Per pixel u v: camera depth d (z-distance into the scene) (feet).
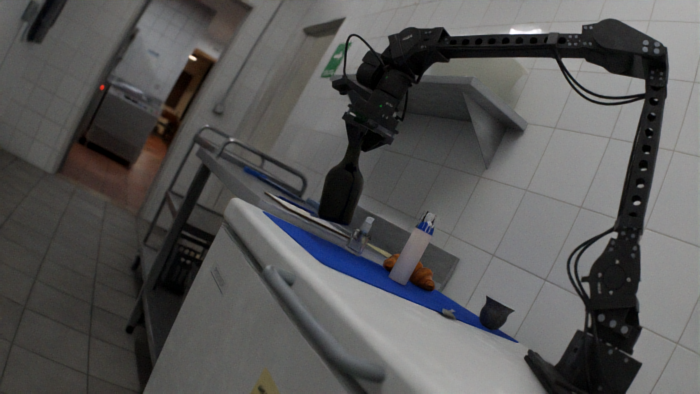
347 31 9.962
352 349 1.563
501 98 4.749
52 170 11.670
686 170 2.977
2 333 4.307
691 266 2.680
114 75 20.276
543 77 4.696
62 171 12.671
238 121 13.702
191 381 2.577
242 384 2.080
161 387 2.964
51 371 4.342
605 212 3.491
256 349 2.116
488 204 4.634
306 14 13.428
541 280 3.747
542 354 3.417
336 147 7.876
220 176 4.860
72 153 15.824
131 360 5.703
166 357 3.113
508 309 3.104
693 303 2.559
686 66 3.234
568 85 4.357
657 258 2.942
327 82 9.507
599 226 3.489
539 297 3.689
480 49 2.681
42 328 5.006
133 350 5.991
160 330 5.381
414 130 6.258
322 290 1.885
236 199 3.260
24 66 10.507
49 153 11.533
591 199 3.656
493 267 4.240
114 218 11.505
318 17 12.262
